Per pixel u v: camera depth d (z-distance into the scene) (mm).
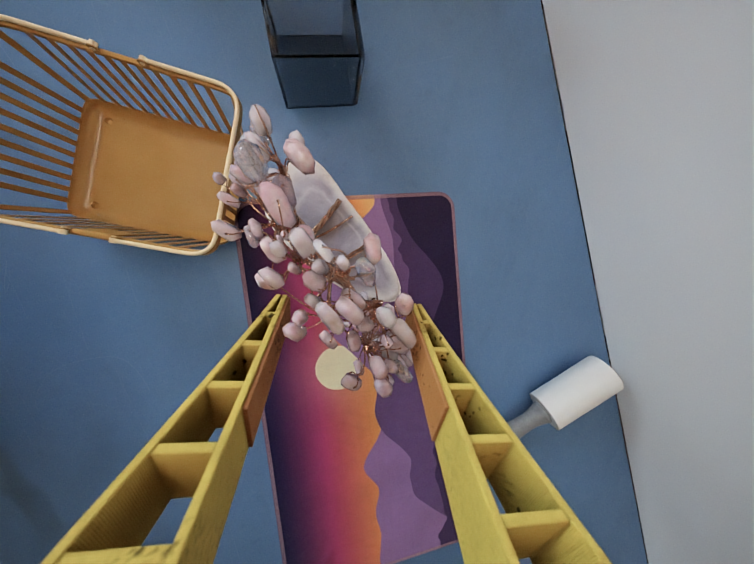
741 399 283
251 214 295
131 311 279
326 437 330
